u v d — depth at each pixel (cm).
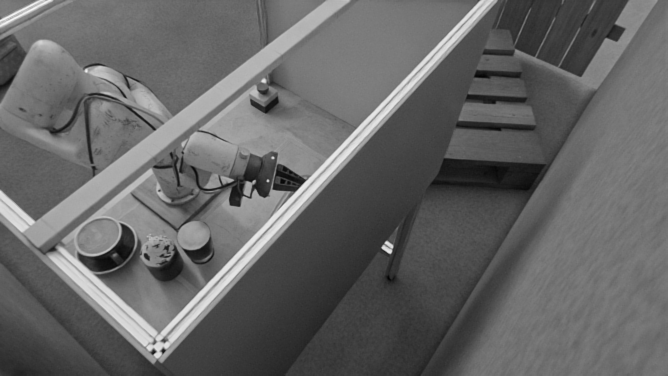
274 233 57.0
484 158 209.7
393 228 122.0
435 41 106.2
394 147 80.2
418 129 88.0
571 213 54.1
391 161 83.5
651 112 44.4
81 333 181.3
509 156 210.6
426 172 119.5
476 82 239.3
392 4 106.7
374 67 124.0
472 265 201.2
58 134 81.5
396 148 81.7
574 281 32.0
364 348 179.7
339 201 69.9
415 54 112.3
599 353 19.8
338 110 146.8
